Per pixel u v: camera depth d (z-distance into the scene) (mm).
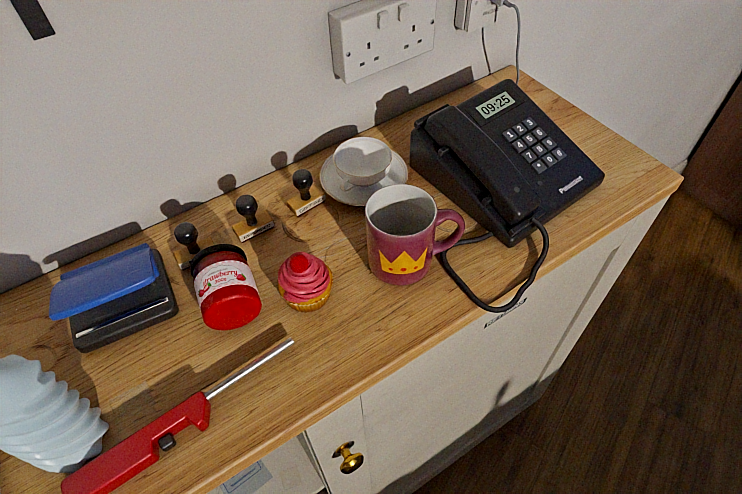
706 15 1181
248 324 581
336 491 786
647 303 1611
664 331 1549
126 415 519
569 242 640
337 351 556
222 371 546
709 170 1779
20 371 407
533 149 681
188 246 609
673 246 1747
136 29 507
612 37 1015
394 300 595
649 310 1596
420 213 600
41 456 443
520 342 846
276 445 513
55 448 442
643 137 1469
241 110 639
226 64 586
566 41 935
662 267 1695
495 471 1317
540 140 694
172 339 572
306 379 537
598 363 1492
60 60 487
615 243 737
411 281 599
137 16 499
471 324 613
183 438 503
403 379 607
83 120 537
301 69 649
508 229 626
